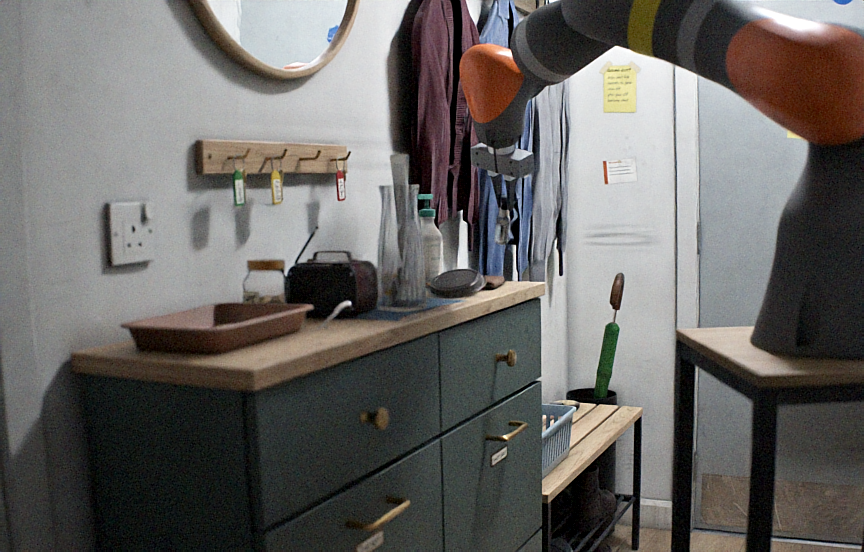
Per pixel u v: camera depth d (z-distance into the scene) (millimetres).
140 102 1289
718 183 2770
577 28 1443
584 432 2495
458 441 1569
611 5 1375
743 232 2754
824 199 1184
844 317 1150
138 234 1285
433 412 1480
